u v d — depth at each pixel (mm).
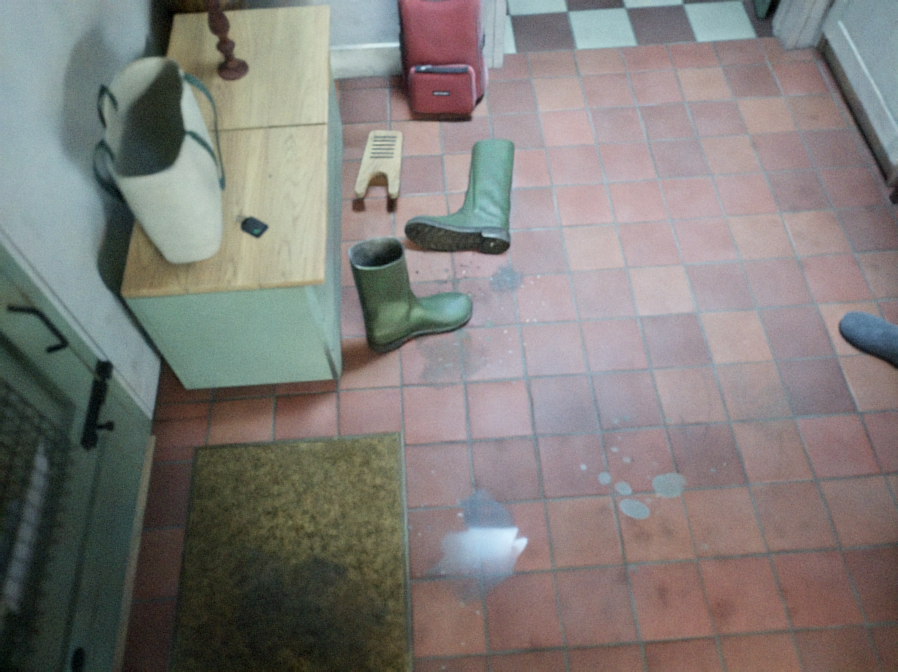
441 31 2149
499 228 2030
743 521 1670
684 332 1931
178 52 1853
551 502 1702
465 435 1793
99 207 1615
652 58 2494
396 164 2188
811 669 1508
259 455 1773
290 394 1864
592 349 1911
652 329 1938
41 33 1416
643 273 2032
